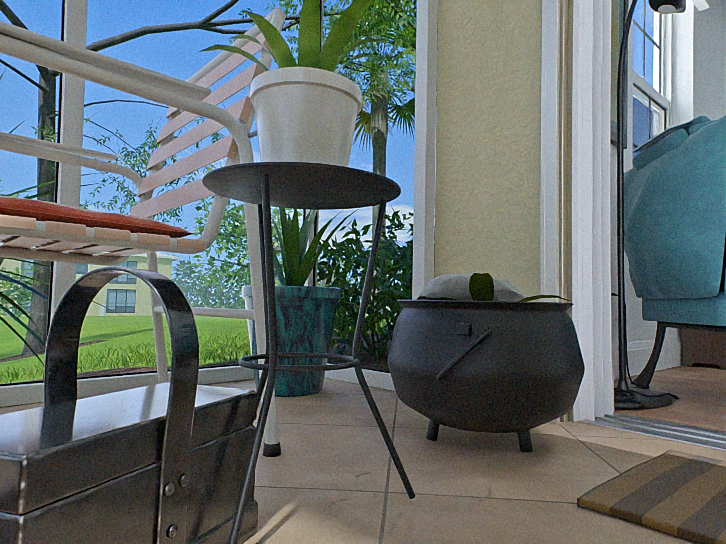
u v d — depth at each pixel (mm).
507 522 674
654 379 2072
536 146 1382
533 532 648
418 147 1628
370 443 1030
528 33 1421
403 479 733
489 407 901
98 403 547
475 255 1504
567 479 847
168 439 487
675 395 1671
